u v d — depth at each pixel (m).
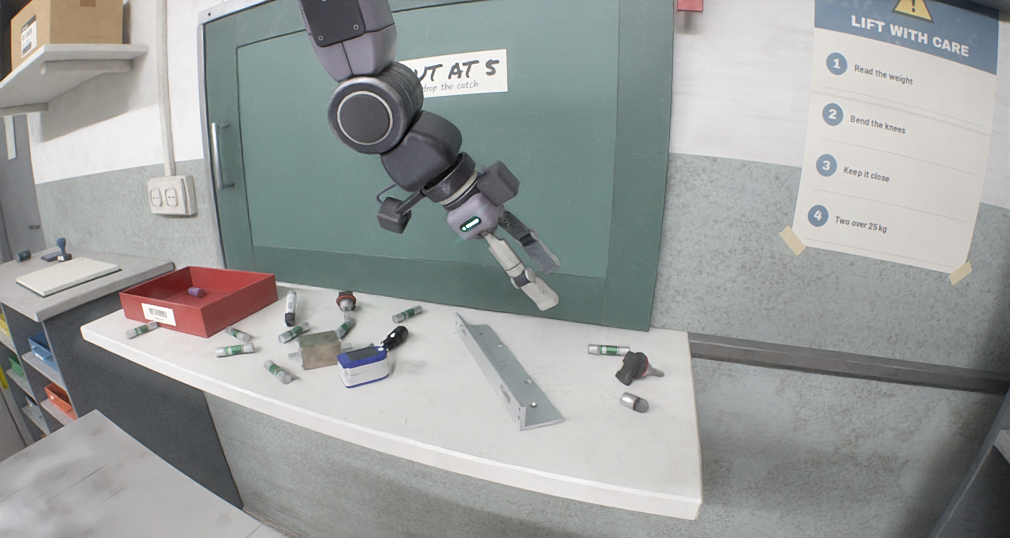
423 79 0.622
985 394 0.478
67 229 1.224
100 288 0.824
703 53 0.506
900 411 0.549
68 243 1.249
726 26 0.482
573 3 0.517
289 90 0.704
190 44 0.776
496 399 0.481
